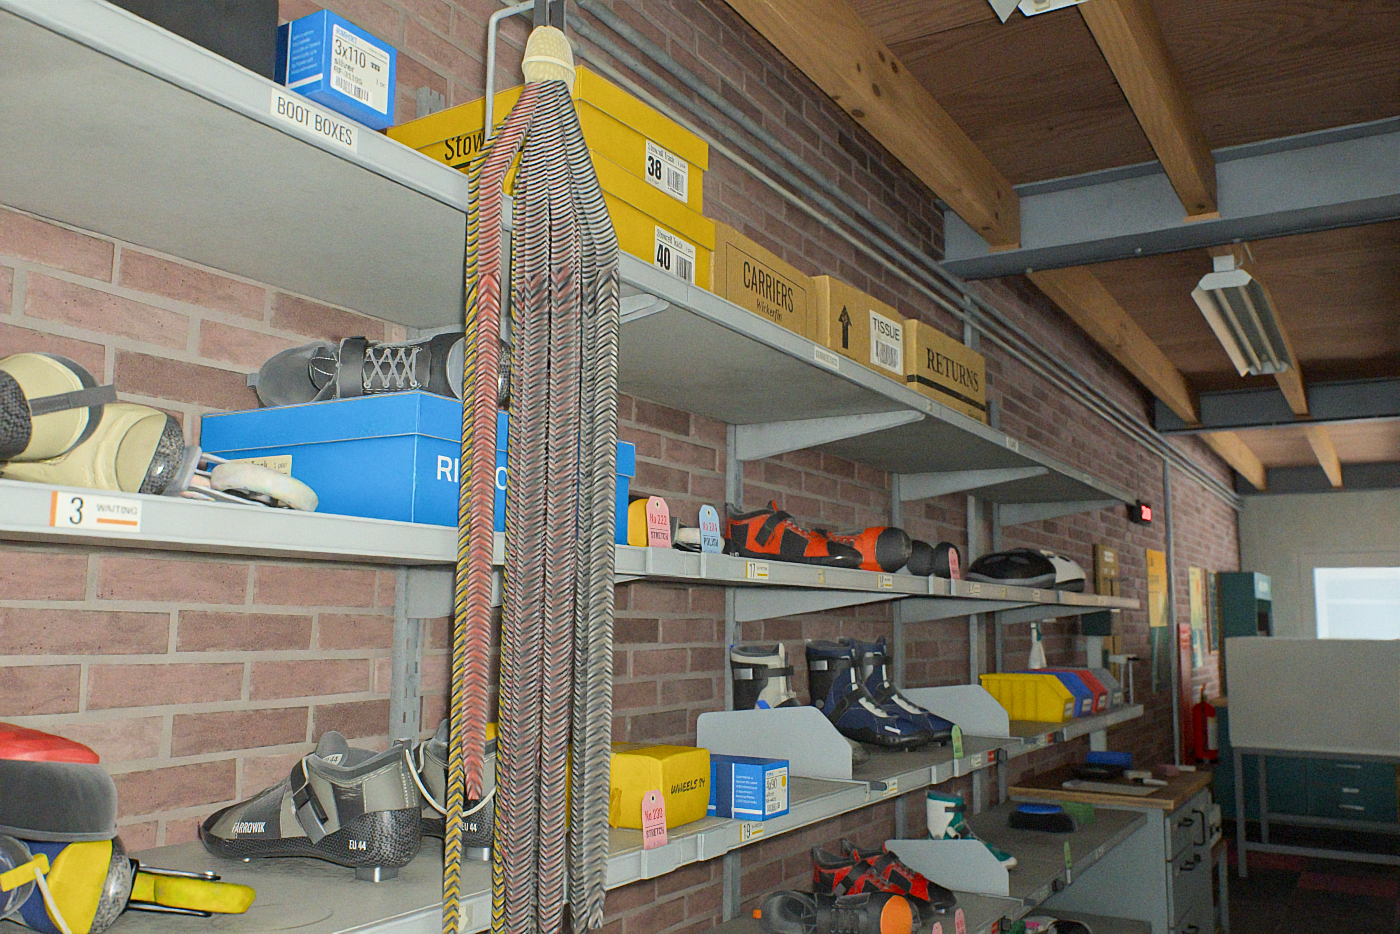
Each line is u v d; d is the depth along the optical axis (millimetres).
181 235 1364
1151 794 4130
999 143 3513
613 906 2184
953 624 3909
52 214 1297
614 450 1096
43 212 1291
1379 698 6678
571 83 1206
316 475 1245
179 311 1475
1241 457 9049
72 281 1357
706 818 1619
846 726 2535
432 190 1152
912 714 2618
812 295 2084
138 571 1405
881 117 2885
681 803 1550
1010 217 3809
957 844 2791
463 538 1135
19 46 913
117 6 890
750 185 2827
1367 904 6373
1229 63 2996
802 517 2975
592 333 1146
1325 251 4488
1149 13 2686
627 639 2273
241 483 1031
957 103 3245
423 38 1879
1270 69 3026
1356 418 6756
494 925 1136
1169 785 4367
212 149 1111
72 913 955
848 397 2304
